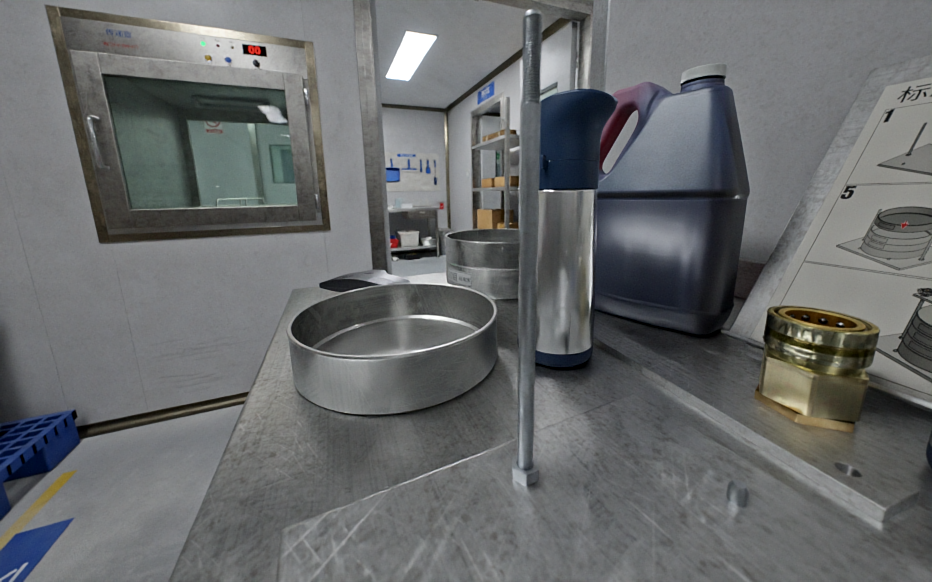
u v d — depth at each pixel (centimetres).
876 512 16.2
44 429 120.9
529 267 14.7
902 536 15.4
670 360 31.8
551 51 228.4
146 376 144.4
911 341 24.7
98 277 132.9
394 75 383.0
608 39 71.0
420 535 14.1
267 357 33.9
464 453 20.8
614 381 28.4
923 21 34.0
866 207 30.4
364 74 156.7
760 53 46.8
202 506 17.6
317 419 24.3
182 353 148.0
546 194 28.1
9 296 124.2
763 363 25.2
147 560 89.9
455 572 12.7
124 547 93.3
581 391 27.1
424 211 495.9
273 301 158.5
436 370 24.9
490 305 35.2
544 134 27.3
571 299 28.9
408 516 15.0
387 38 294.7
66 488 112.9
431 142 541.4
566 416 24.1
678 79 57.8
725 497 15.6
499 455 18.4
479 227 361.8
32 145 120.0
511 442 19.3
